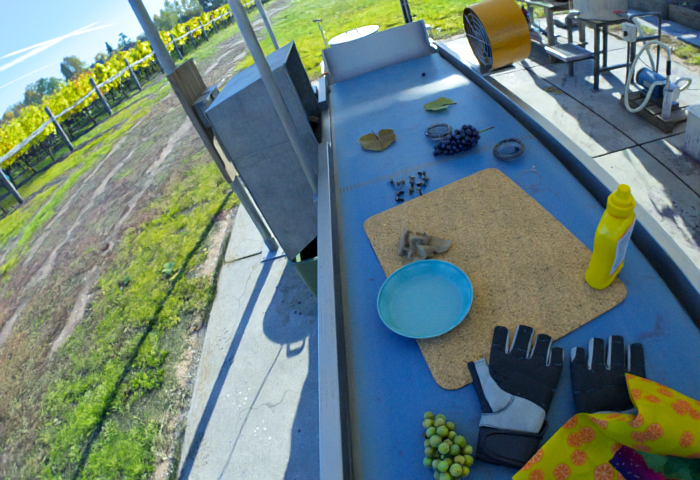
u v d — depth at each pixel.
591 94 2.489
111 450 1.515
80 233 3.901
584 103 2.424
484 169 0.743
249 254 2.380
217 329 1.960
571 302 0.458
